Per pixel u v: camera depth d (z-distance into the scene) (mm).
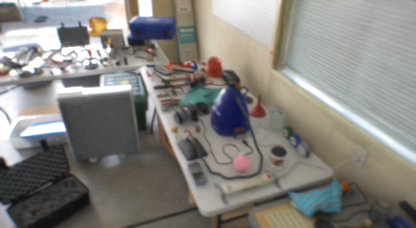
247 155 1662
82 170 2593
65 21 7041
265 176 1479
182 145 1693
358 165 1499
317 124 1758
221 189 1396
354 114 1566
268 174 1482
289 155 1668
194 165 1568
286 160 1630
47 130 2845
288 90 1983
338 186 1364
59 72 2616
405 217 1300
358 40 1425
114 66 2759
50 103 3611
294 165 1590
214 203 1357
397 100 1291
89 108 2332
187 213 2210
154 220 2158
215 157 1642
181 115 1874
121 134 2572
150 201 2303
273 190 1434
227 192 1385
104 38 3121
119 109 2440
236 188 1405
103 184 2452
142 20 2852
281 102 2091
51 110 3417
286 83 1949
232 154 1667
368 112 1449
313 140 1822
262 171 1550
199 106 2060
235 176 1493
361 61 1433
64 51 3063
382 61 1325
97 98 2342
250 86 2509
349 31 1463
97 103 2364
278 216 1277
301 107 1879
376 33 1329
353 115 1556
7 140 2950
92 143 2549
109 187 2424
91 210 2218
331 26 1577
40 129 2887
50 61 2812
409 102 1231
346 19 1476
